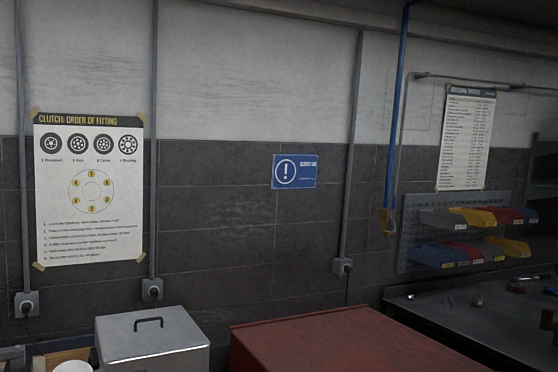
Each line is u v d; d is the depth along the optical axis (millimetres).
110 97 1173
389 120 1580
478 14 1670
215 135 1315
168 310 1093
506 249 1774
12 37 1057
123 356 844
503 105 1815
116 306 1271
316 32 1396
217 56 1276
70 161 1150
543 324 1389
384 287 1702
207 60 1265
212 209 1344
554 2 1544
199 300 1379
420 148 1654
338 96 1472
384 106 1560
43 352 1183
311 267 1539
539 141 1952
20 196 1117
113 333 951
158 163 1250
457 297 1701
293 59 1379
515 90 1829
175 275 1331
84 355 1182
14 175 1103
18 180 1109
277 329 1330
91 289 1232
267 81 1355
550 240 2103
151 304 1315
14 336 1169
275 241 1458
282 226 1459
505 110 1825
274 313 1507
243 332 1305
